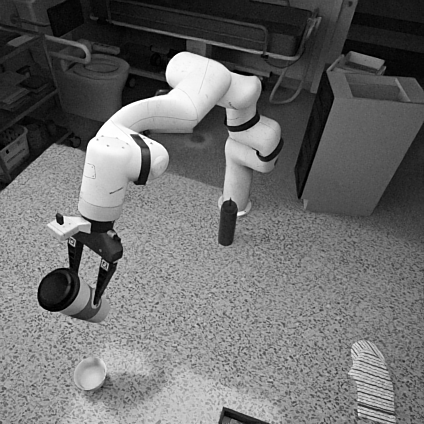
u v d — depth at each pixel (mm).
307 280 1146
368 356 961
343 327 1042
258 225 1297
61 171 1453
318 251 1227
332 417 881
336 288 1130
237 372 945
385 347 1007
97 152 561
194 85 714
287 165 2867
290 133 3170
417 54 4420
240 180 1204
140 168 614
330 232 1287
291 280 1144
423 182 2790
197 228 1276
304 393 916
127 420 860
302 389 923
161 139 3037
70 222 589
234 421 769
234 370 948
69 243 699
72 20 2743
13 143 2333
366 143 2081
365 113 1941
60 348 970
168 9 2850
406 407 903
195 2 3380
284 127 3230
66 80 2921
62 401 882
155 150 630
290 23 3191
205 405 889
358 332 1034
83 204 606
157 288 1106
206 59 764
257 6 3199
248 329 1027
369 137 2049
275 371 951
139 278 1128
